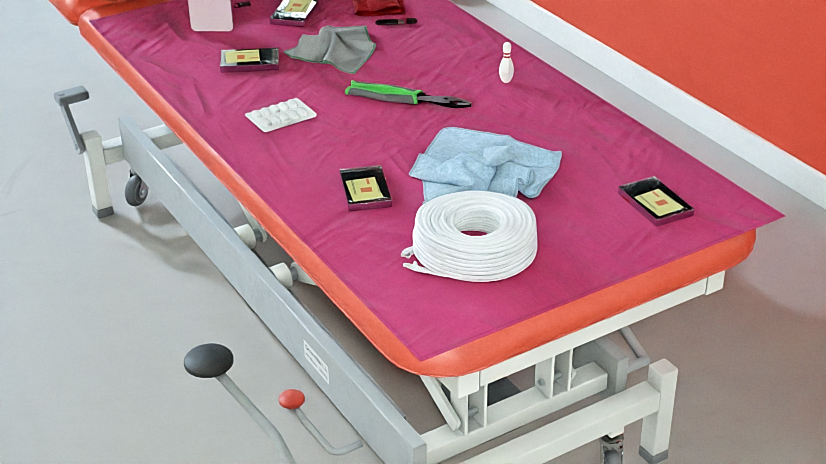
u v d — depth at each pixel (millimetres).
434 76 2309
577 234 1898
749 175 3145
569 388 2202
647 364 2414
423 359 1670
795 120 3030
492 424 2143
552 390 2180
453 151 2087
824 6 2850
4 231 2985
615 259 1846
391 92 2252
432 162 2048
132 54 2394
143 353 2619
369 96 2232
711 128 3273
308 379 2548
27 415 2472
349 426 2436
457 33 2450
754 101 3128
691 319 2688
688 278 1879
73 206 3067
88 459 2373
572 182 2015
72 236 2965
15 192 3121
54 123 3394
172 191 2728
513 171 2006
